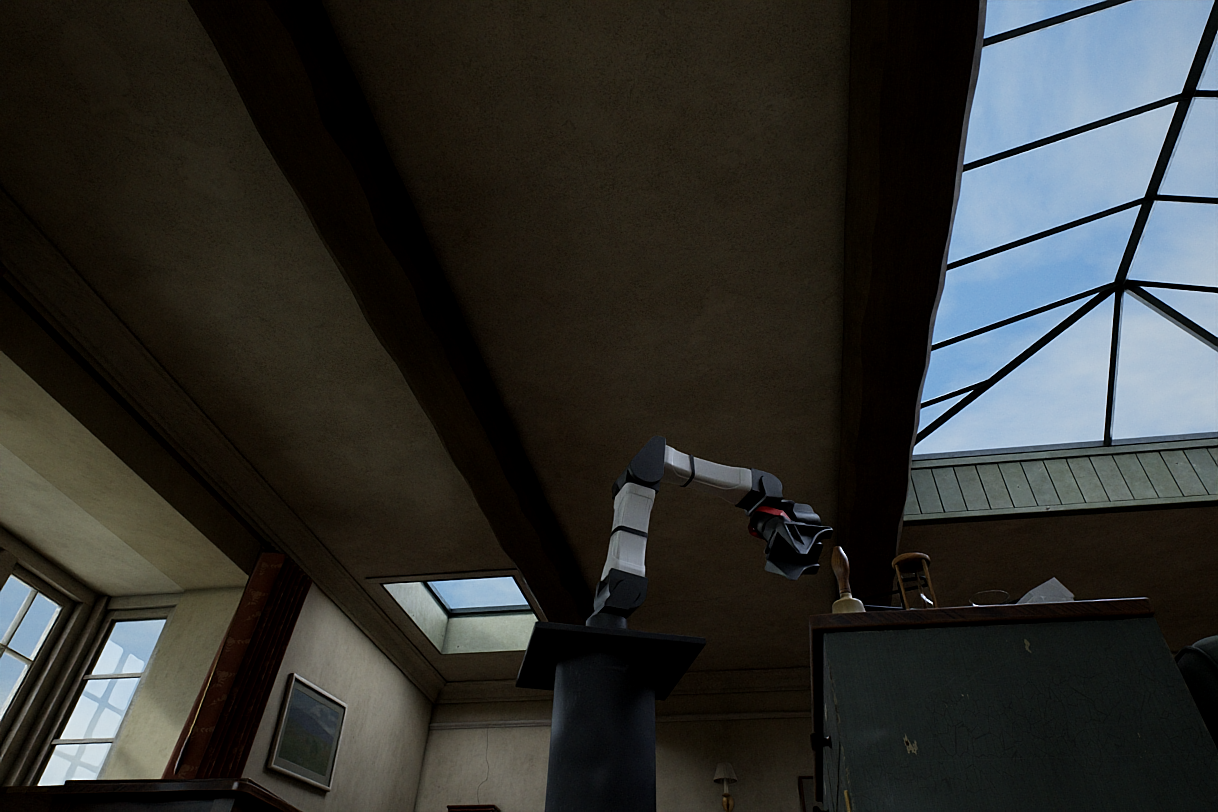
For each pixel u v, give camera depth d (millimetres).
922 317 2870
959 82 2191
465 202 2831
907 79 2192
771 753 5561
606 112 2558
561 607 4742
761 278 3064
